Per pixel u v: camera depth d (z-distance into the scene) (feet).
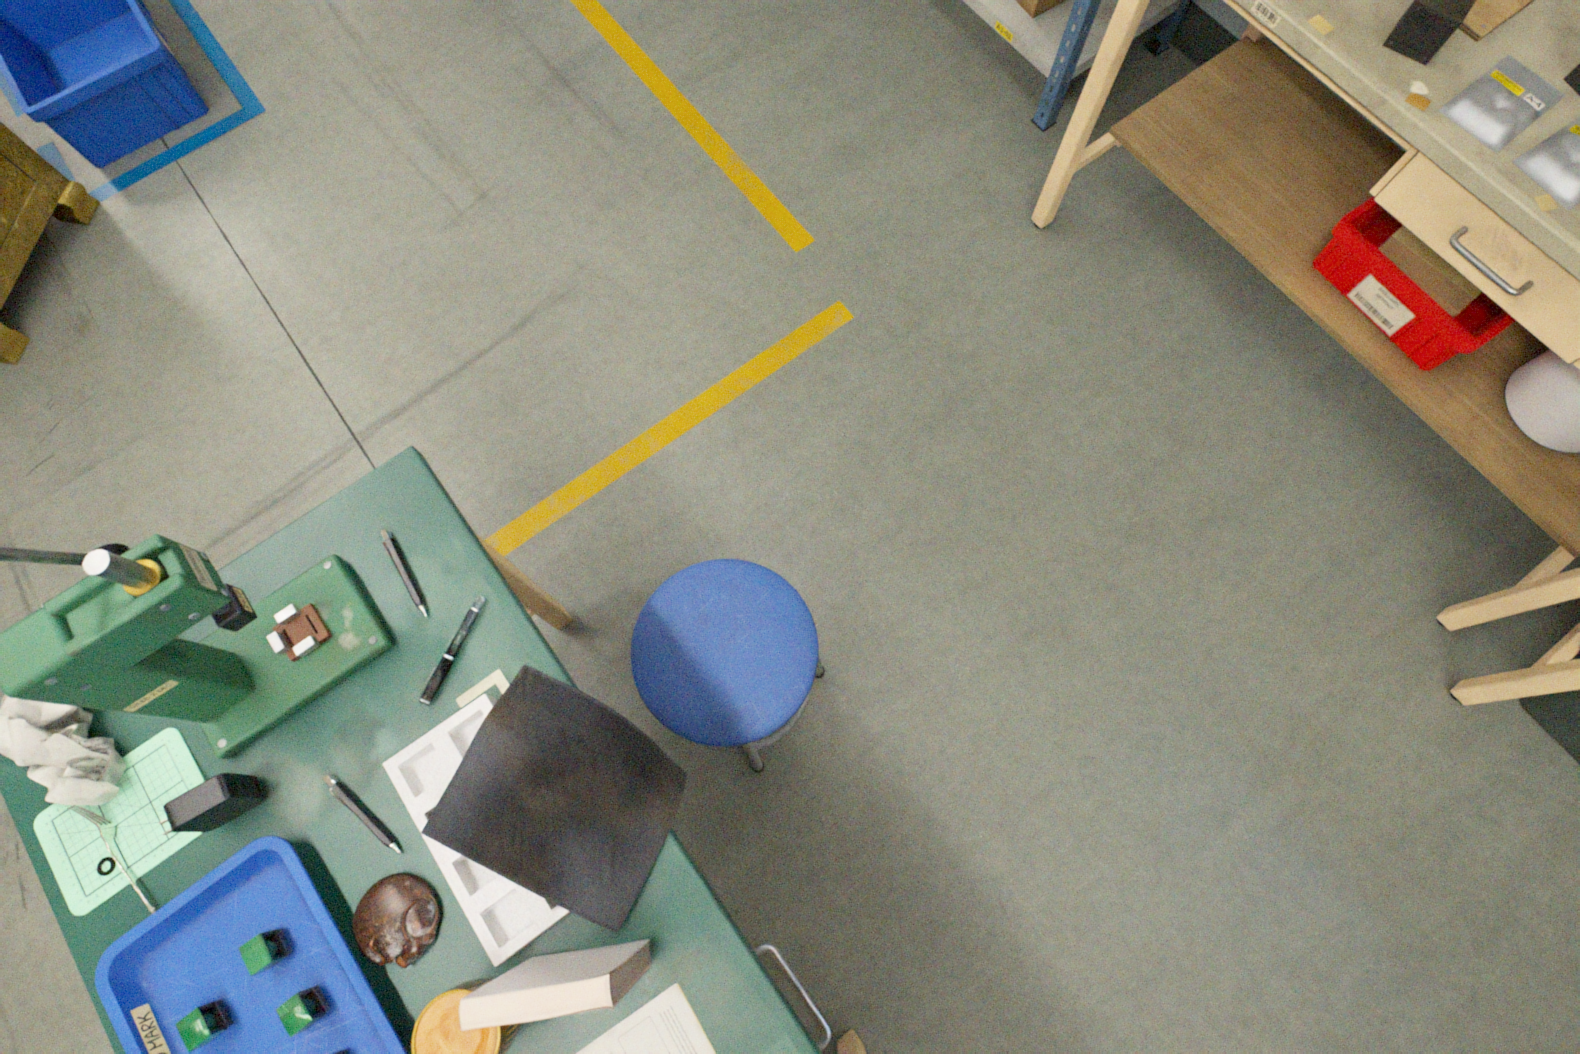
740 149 6.820
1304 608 5.588
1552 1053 4.791
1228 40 6.604
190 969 2.792
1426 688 5.413
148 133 6.920
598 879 2.755
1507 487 5.118
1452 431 5.232
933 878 5.149
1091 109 5.357
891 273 6.437
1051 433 6.008
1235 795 5.248
